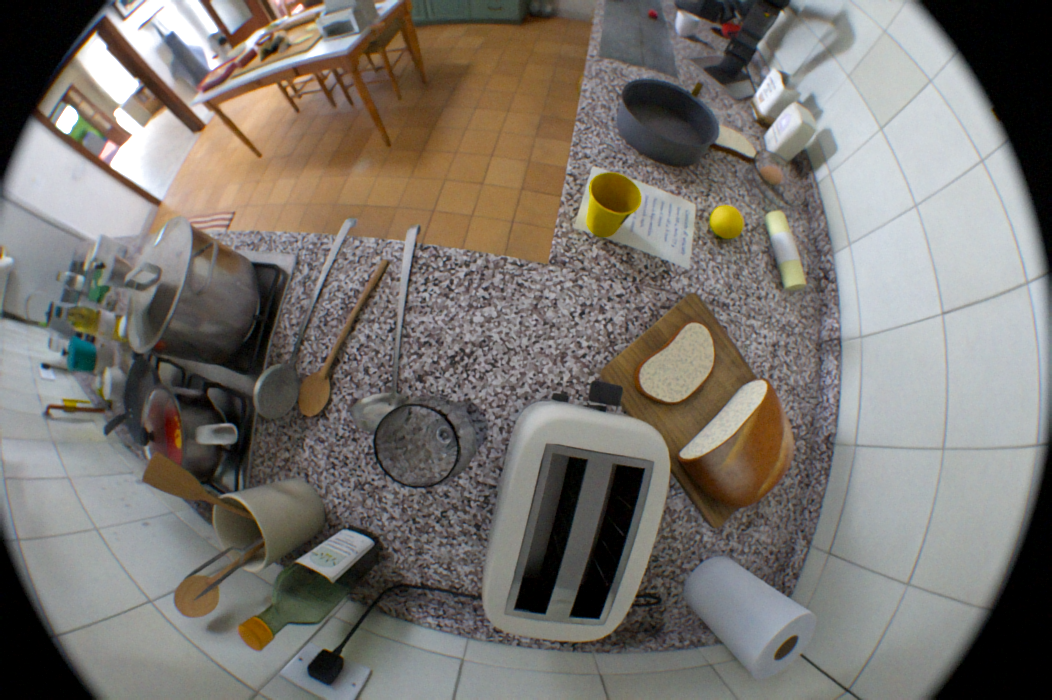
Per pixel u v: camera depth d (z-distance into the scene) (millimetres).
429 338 496
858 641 162
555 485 348
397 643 330
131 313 272
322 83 1420
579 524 275
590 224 499
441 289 506
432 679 275
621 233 516
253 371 487
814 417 465
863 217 358
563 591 265
